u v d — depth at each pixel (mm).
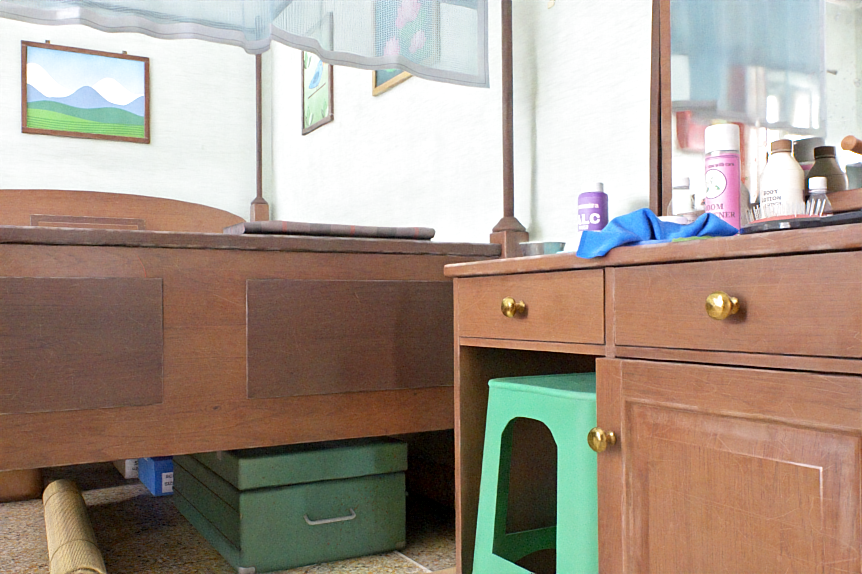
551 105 1864
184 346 1508
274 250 1597
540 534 1490
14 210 3129
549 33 1870
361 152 2810
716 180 1210
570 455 1181
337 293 1654
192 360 1515
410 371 1734
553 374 1545
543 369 1534
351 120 2888
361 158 2810
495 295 1336
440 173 2321
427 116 2389
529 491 1514
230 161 3611
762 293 876
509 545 1456
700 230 1134
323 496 1765
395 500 1850
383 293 1705
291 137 3457
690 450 943
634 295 1049
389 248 1710
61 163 3274
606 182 1699
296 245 1610
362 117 2803
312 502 1752
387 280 1712
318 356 1632
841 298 795
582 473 1160
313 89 3194
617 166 1669
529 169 1940
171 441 1494
